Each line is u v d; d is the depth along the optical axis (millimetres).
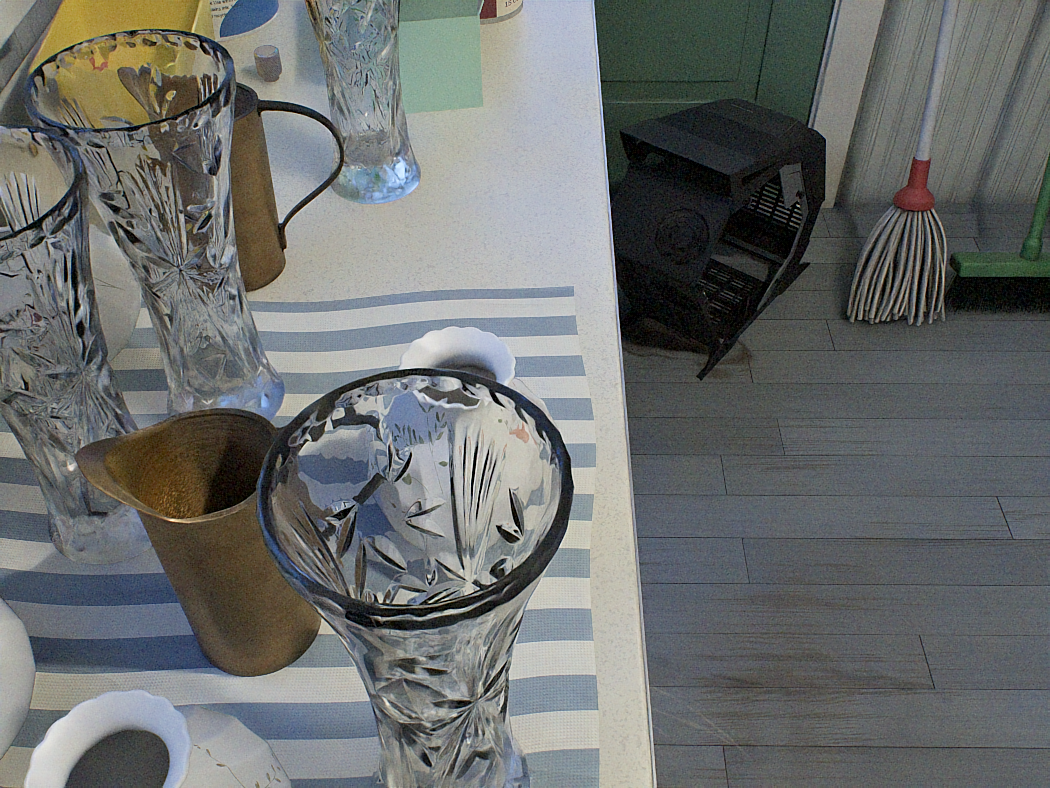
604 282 657
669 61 2011
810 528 1631
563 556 510
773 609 1529
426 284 657
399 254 679
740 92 2062
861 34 1937
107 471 375
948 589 1551
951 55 1984
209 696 460
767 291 1936
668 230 1646
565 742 443
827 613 1524
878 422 1787
